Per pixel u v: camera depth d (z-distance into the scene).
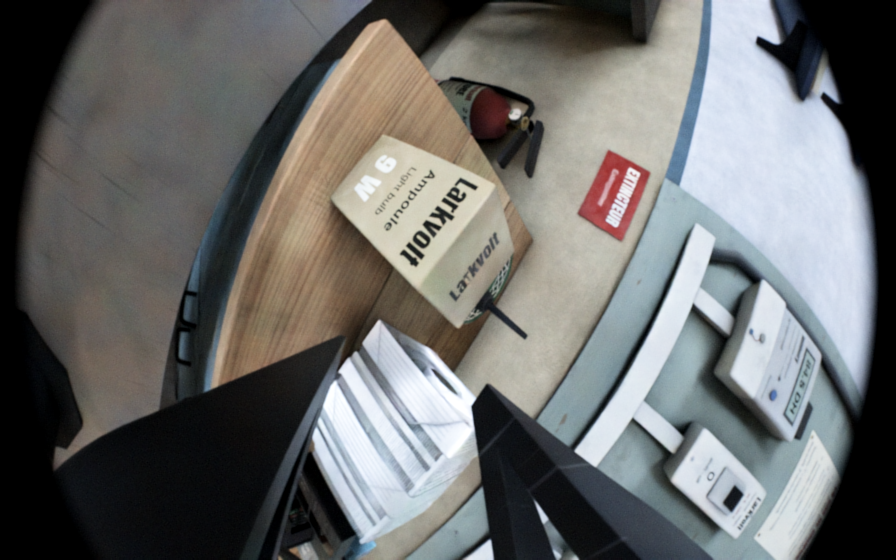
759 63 0.204
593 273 0.432
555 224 0.485
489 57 0.672
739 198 0.280
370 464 0.186
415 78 0.184
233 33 0.118
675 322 0.302
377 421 0.196
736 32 0.236
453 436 0.173
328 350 0.054
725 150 0.299
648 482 0.286
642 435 0.314
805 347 0.119
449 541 0.432
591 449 0.331
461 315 0.170
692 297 0.291
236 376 0.188
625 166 0.422
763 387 0.167
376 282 0.267
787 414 0.122
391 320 0.312
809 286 0.153
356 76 0.153
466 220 0.129
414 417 0.189
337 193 0.185
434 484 0.191
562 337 0.440
